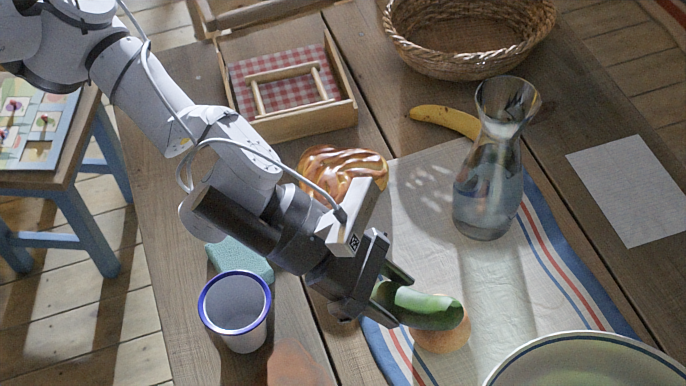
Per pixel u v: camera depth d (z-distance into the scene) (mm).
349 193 763
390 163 1092
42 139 1554
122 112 1180
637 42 2298
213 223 748
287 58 1199
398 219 1033
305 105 1089
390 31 1146
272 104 1140
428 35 1246
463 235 1013
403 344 921
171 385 1699
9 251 1802
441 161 1090
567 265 977
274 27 1285
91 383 1711
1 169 1513
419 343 898
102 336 1781
